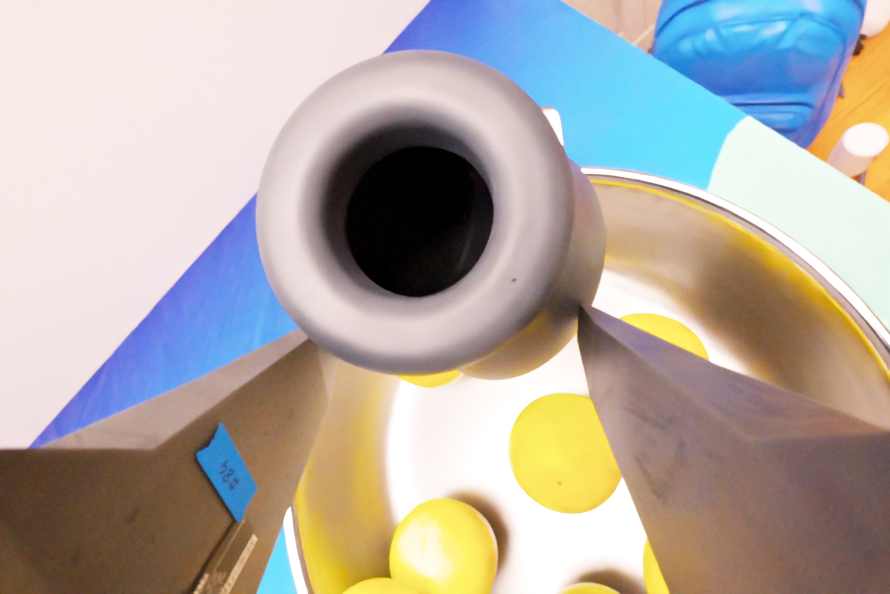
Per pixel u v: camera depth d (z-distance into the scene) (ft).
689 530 0.210
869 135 2.682
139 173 1.266
